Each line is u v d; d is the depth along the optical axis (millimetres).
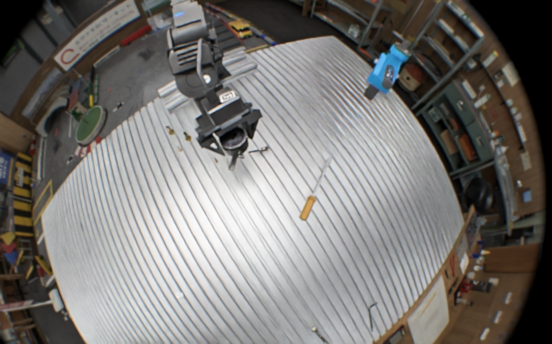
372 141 549
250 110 296
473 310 372
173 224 494
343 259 477
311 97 584
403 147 543
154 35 1867
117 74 1708
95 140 1504
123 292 454
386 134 557
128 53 1804
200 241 487
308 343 431
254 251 484
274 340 434
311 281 467
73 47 1101
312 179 517
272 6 1993
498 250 353
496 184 759
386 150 539
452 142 1261
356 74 604
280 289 475
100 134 1522
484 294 358
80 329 401
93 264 465
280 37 1762
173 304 452
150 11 1575
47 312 1064
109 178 520
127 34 1736
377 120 561
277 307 455
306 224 507
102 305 437
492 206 951
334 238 488
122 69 1723
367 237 487
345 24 1764
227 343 432
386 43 1484
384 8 938
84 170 531
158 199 507
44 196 1396
